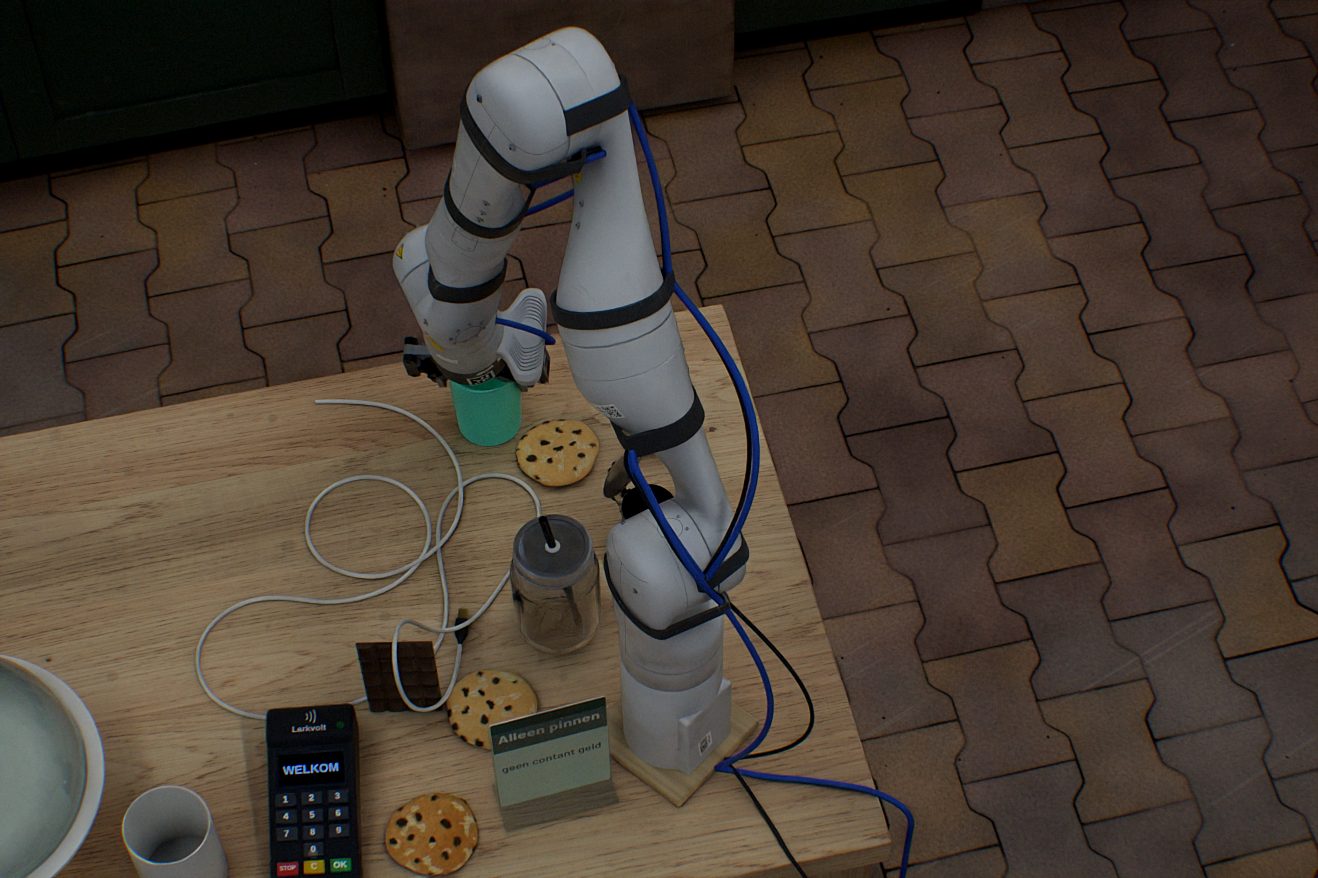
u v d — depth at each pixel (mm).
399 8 3658
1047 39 4114
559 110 1818
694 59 3889
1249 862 3202
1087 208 3886
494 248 2007
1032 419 3639
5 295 3804
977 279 3800
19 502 2466
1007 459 3596
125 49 3685
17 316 3778
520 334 2279
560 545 2262
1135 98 4031
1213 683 3366
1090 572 3478
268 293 3798
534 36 3770
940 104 4024
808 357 3712
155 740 2301
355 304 3782
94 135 3804
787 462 3597
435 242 2032
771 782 2270
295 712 2257
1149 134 3982
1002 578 3474
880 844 2232
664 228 1934
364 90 3864
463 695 2315
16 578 2411
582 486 2471
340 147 3980
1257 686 3362
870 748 3314
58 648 2362
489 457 2493
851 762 2282
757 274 3809
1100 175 3928
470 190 1921
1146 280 3797
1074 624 3427
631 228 1900
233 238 3866
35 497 2469
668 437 1971
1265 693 3355
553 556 2255
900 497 3558
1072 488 3564
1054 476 3577
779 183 3922
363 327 3755
